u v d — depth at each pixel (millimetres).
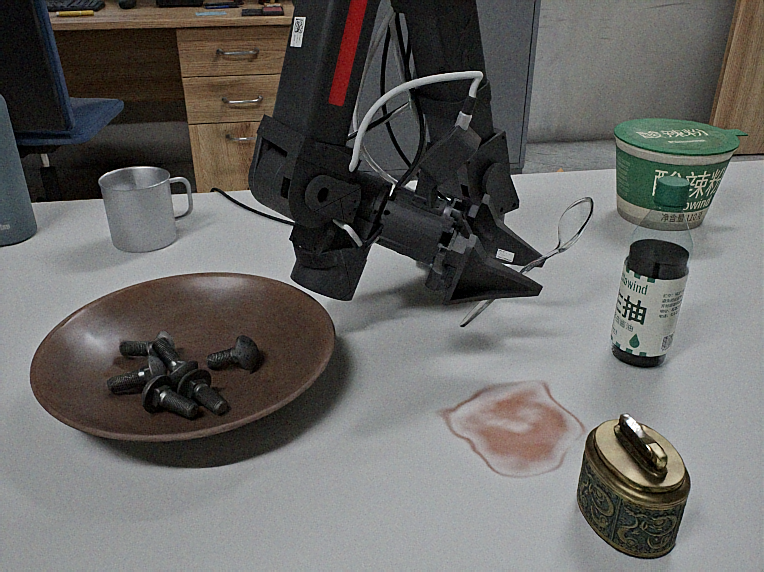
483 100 683
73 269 813
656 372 640
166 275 800
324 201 589
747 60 3211
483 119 697
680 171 849
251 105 2618
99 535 479
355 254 631
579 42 3395
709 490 514
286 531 481
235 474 528
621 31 3402
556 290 770
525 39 2893
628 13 3366
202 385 572
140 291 684
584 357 660
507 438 562
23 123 2153
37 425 577
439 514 495
